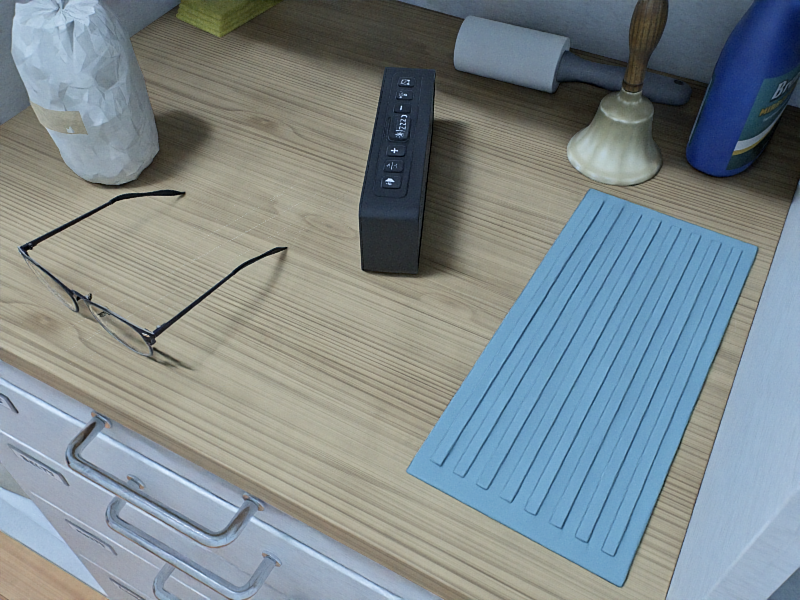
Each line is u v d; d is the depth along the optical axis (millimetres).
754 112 602
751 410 400
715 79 607
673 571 435
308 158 677
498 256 597
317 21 830
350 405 507
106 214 630
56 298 570
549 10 780
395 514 457
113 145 612
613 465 471
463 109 724
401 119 593
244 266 551
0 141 693
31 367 538
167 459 568
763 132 629
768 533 273
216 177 660
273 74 764
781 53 570
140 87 609
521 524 449
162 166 670
